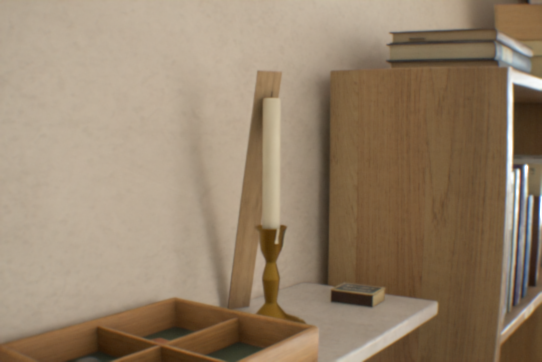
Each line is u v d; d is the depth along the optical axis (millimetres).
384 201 973
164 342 675
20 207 607
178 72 779
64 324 653
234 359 649
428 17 1389
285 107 963
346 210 1011
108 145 697
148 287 754
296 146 991
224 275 866
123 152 715
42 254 630
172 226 783
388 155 965
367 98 980
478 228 892
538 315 1593
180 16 776
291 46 969
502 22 1551
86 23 661
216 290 854
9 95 590
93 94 676
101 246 694
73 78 653
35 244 622
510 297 1030
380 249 981
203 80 816
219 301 860
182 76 785
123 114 712
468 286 903
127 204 723
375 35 1186
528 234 1111
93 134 679
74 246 663
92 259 684
